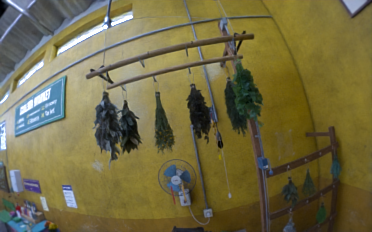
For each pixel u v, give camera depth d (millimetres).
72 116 1519
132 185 1349
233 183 1267
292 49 1315
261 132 1301
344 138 804
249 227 1182
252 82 444
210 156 1320
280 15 1278
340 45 657
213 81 1405
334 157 758
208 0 1553
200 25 1505
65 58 1671
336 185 763
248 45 1423
